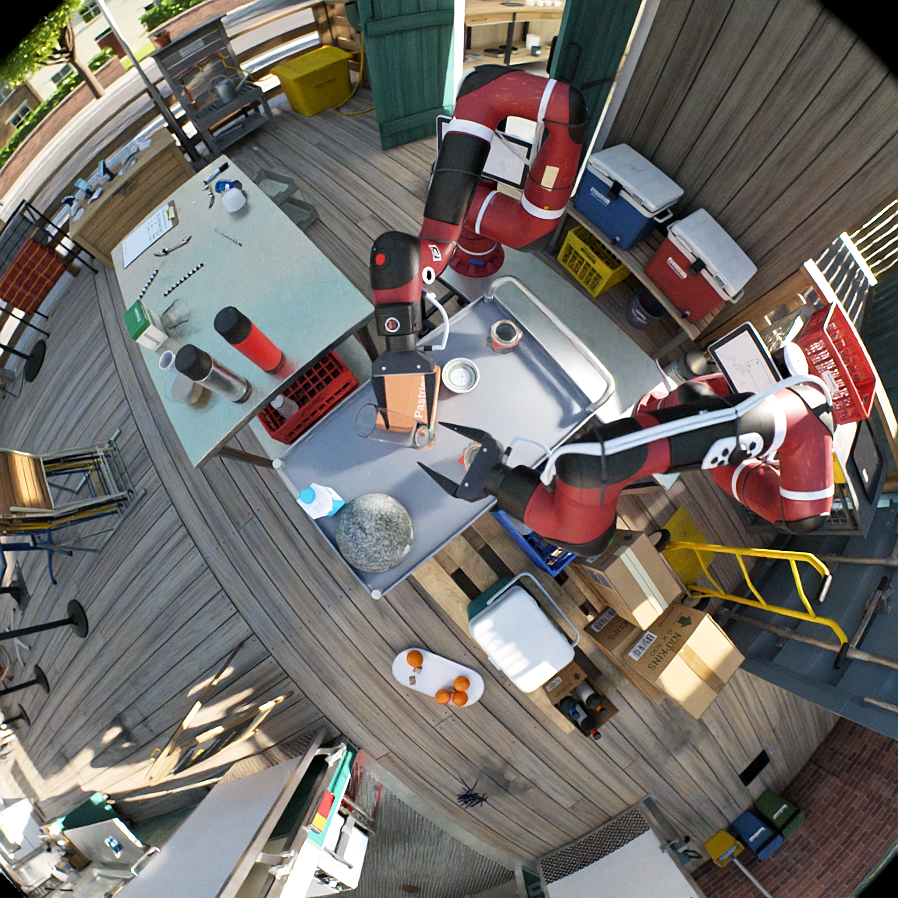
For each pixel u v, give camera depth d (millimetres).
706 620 981
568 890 1063
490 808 1552
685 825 1455
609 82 936
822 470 350
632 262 1467
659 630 1146
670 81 742
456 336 968
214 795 1157
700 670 958
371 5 812
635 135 1147
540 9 1331
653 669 1010
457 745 1614
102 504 1550
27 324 1638
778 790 1418
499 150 669
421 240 591
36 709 1518
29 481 1111
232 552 1739
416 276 569
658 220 1223
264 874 601
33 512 1069
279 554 1738
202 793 1529
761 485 540
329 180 2015
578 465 399
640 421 397
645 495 1760
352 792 1569
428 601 1711
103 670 1630
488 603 1329
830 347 762
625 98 994
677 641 1013
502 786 1574
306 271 988
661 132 1022
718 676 953
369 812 1549
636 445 377
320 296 977
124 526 1753
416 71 1427
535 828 1520
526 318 1143
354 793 1568
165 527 1754
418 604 1710
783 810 1074
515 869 1456
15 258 1129
